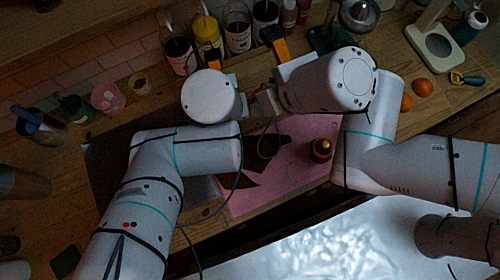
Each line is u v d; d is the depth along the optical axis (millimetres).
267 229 1646
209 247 1614
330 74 398
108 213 353
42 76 758
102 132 884
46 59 713
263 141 854
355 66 406
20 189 688
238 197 821
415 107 891
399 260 905
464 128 1844
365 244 924
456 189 350
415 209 957
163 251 346
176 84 904
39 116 790
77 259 734
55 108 909
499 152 331
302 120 893
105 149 850
